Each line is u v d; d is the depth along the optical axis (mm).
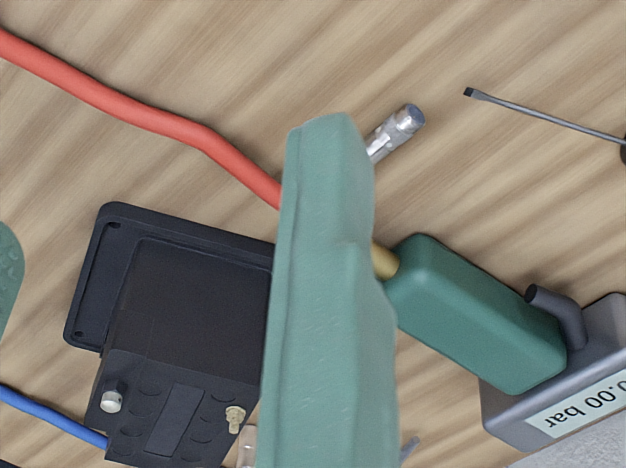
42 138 419
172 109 401
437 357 502
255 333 423
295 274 140
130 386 412
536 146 397
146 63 385
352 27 364
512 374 447
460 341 436
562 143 394
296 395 123
